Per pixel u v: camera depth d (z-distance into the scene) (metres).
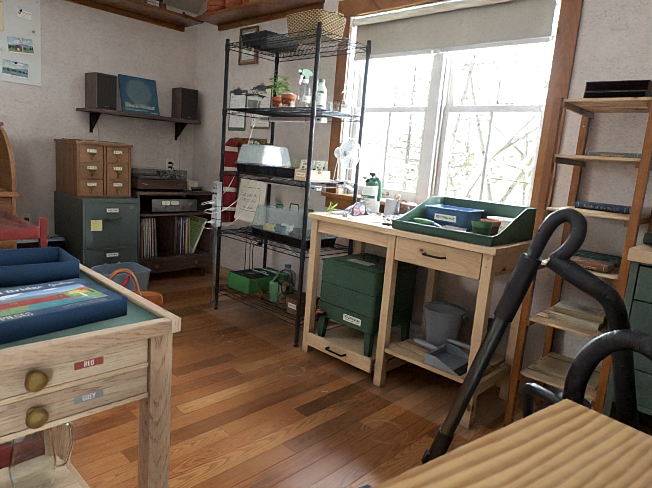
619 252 2.124
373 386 2.429
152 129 4.122
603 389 1.829
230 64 3.956
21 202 3.514
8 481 1.292
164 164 4.255
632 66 2.044
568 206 2.117
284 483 1.660
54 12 3.455
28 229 1.426
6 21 3.254
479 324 2.033
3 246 2.879
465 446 0.572
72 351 0.817
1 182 2.992
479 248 1.993
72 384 0.847
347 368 2.614
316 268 2.711
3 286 1.084
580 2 2.147
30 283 1.120
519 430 0.618
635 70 2.038
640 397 1.564
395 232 2.277
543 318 2.020
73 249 3.431
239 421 2.017
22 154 3.466
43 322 0.842
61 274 1.161
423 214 2.499
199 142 4.347
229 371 2.466
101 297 0.957
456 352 2.371
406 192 2.955
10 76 3.323
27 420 0.777
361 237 2.453
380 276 2.425
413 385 2.476
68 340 0.811
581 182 2.210
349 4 3.037
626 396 1.154
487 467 0.535
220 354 2.661
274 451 1.834
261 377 2.428
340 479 1.704
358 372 2.576
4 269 1.080
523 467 0.540
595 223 2.182
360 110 3.157
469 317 2.640
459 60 2.710
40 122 3.512
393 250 2.311
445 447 1.391
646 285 1.532
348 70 3.107
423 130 2.844
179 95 4.065
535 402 2.373
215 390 2.260
